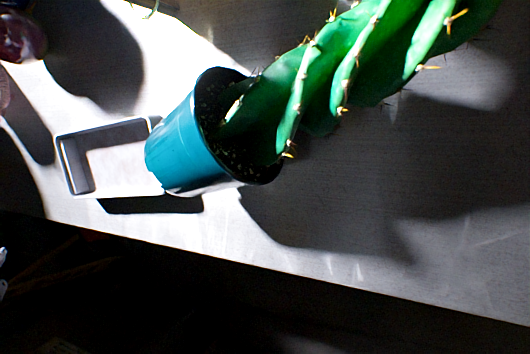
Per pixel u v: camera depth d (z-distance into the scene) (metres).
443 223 0.265
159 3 0.303
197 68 0.335
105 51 0.389
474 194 0.249
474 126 0.238
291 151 0.311
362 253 0.304
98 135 0.428
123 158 0.417
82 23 0.395
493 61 0.224
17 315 2.050
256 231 0.354
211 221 0.381
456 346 1.177
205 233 0.390
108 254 1.276
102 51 0.391
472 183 0.248
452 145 0.248
